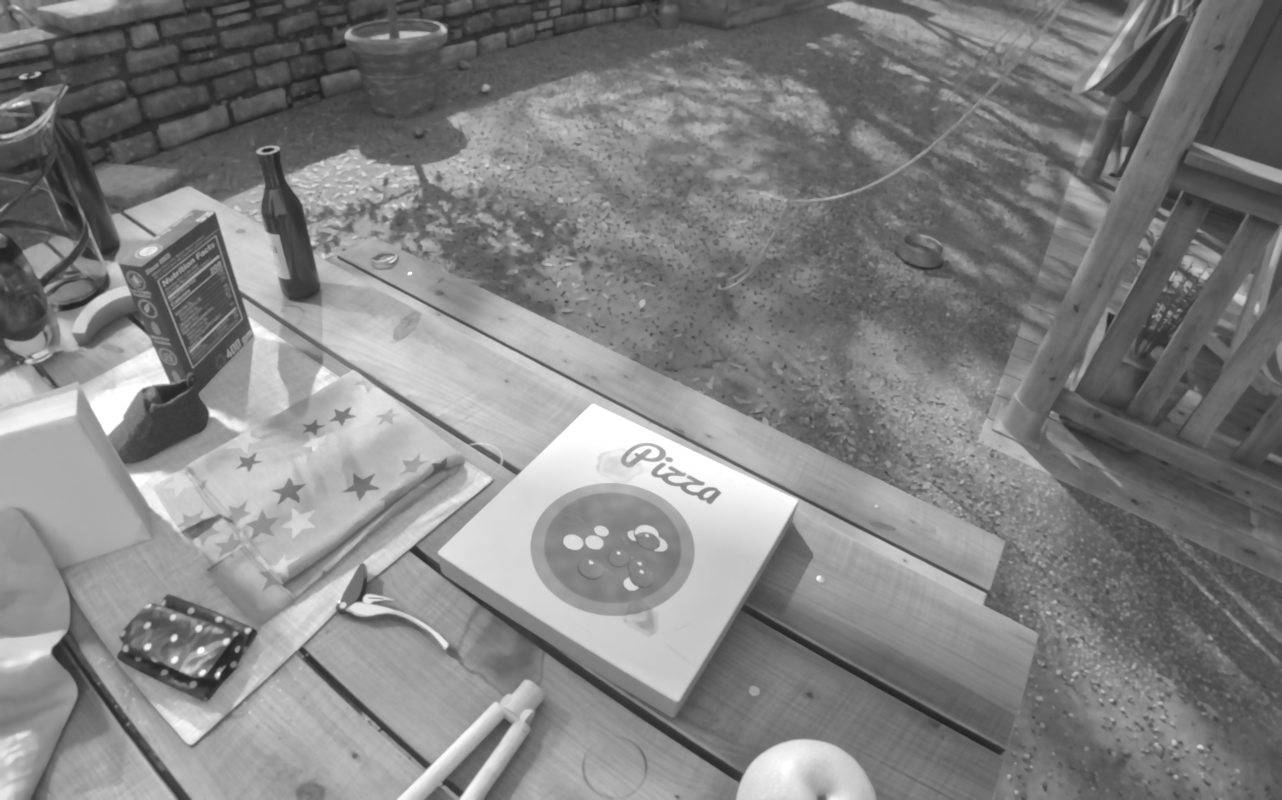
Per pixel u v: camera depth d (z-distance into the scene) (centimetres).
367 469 72.9
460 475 74.7
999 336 237.8
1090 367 181.2
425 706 54.8
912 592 66.9
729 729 55.3
